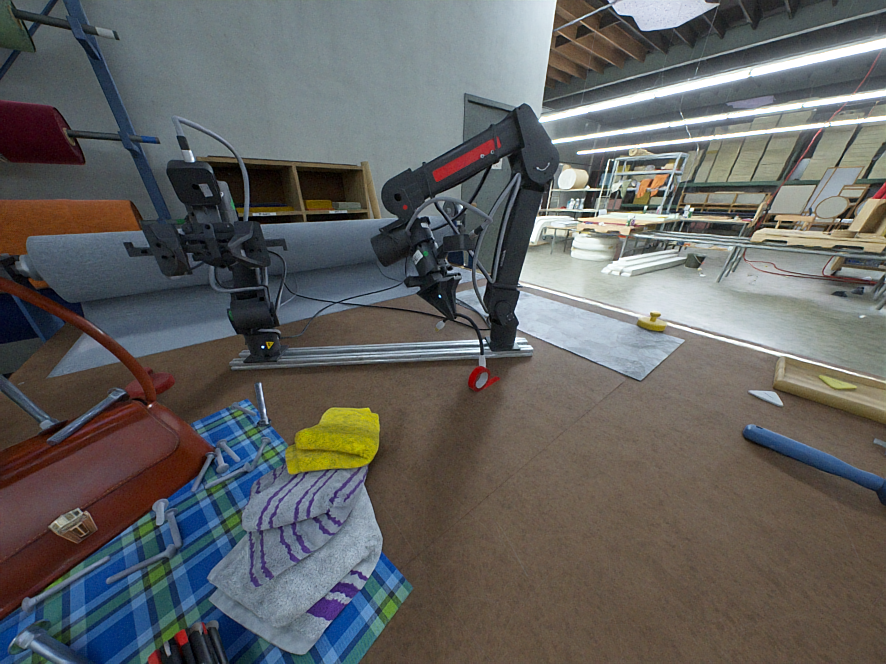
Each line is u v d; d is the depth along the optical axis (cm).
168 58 143.2
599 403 51.6
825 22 602.9
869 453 41.6
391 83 208.7
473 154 46.4
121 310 85.0
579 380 58.0
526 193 49.7
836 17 591.8
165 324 82.5
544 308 94.2
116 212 124.2
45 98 126.8
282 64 169.5
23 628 24.5
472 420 47.7
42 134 105.7
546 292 110.5
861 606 26.1
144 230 32.5
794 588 27.3
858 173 744.1
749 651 23.5
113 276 76.4
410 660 23.1
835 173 770.9
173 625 24.7
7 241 108.8
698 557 29.6
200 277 89.0
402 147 231.3
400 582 27.4
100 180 144.8
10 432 45.1
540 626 24.9
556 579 27.9
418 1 199.4
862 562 29.2
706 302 363.3
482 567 28.8
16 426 46.2
